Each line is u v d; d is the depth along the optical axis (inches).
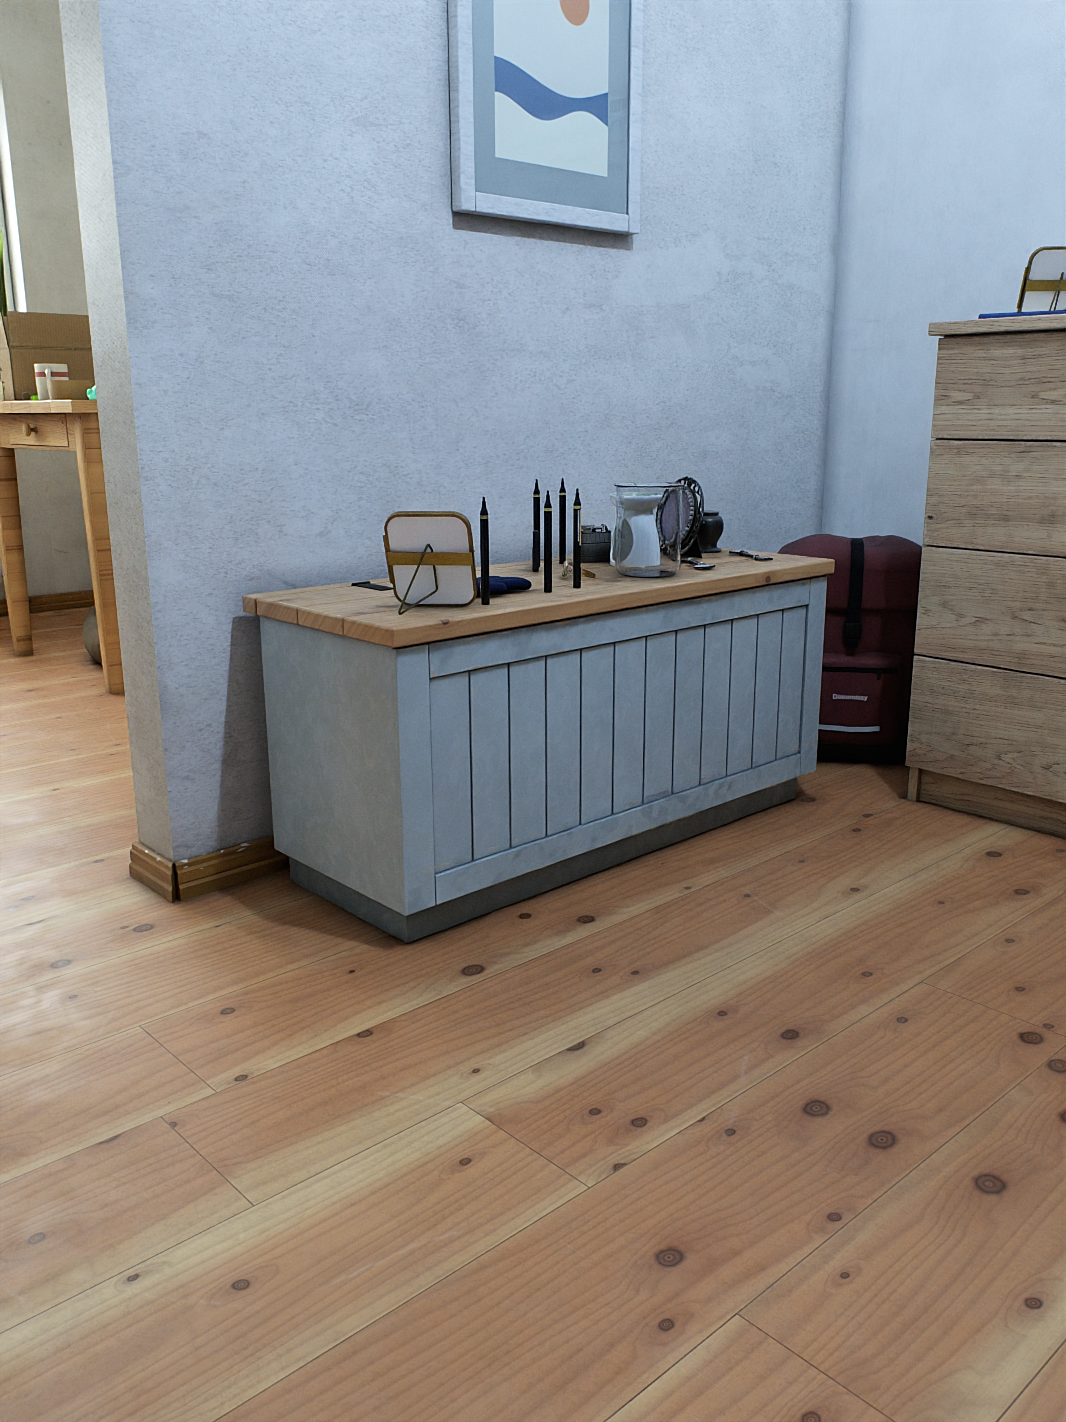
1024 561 75.88
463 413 77.47
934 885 70.77
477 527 80.04
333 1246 40.56
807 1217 41.86
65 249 163.26
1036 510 74.73
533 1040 53.70
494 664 62.63
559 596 66.61
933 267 95.51
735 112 89.82
